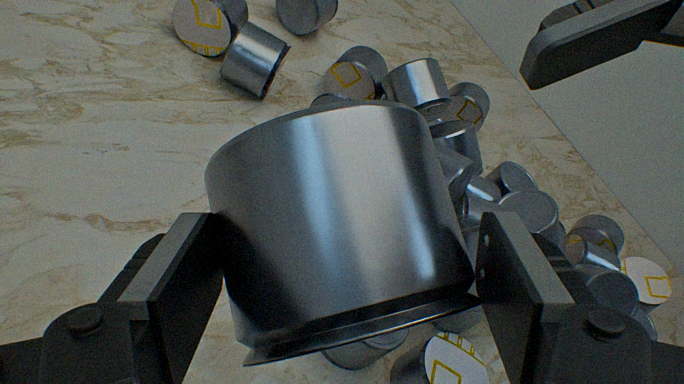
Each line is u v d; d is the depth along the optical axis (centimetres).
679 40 15.2
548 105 82.2
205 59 50.0
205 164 42.6
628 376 6.4
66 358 6.9
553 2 77.7
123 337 7.3
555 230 47.0
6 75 38.1
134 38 46.8
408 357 38.5
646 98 71.8
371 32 69.6
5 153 34.7
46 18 43.1
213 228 11.6
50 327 7.6
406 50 71.6
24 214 33.0
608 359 6.7
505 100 78.3
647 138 73.0
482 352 46.0
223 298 36.6
